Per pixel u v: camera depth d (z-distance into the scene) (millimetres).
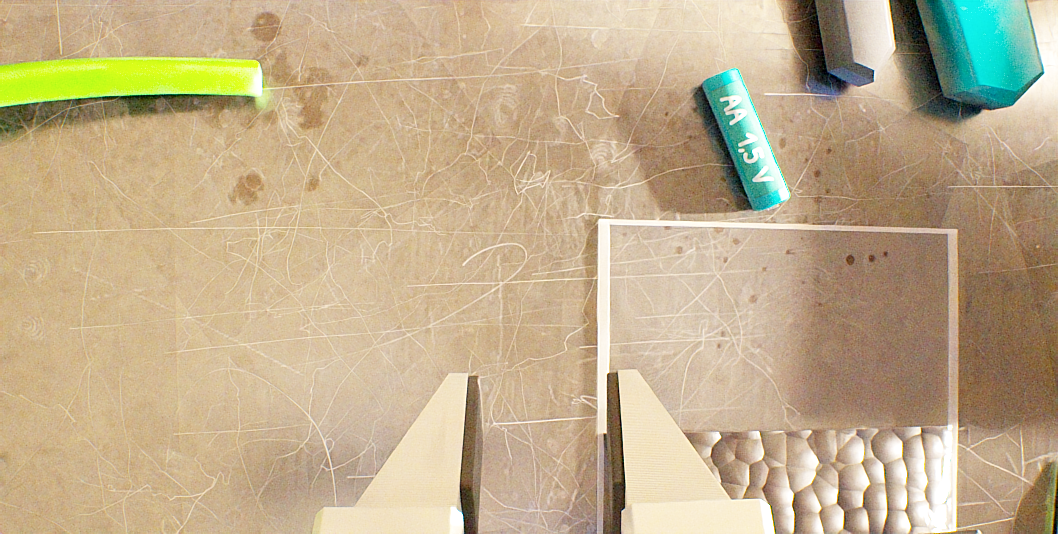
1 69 411
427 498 201
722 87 466
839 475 469
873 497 468
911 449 478
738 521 191
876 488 470
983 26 468
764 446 468
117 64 423
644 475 204
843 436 473
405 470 207
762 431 470
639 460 207
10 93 411
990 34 469
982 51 468
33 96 414
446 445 212
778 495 462
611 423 216
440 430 215
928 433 481
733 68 469
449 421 217
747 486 461
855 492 468
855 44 463
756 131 466
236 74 436
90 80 420
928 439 480
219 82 434
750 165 466
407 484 204
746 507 193
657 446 210
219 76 434
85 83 419
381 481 204
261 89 440
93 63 421
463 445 213
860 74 467
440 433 214
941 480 478
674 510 193
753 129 466
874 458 473
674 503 195
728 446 466
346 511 195
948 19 470
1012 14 471
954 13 469
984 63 468
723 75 466
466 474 207
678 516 192
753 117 467
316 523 195
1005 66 470
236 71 436
